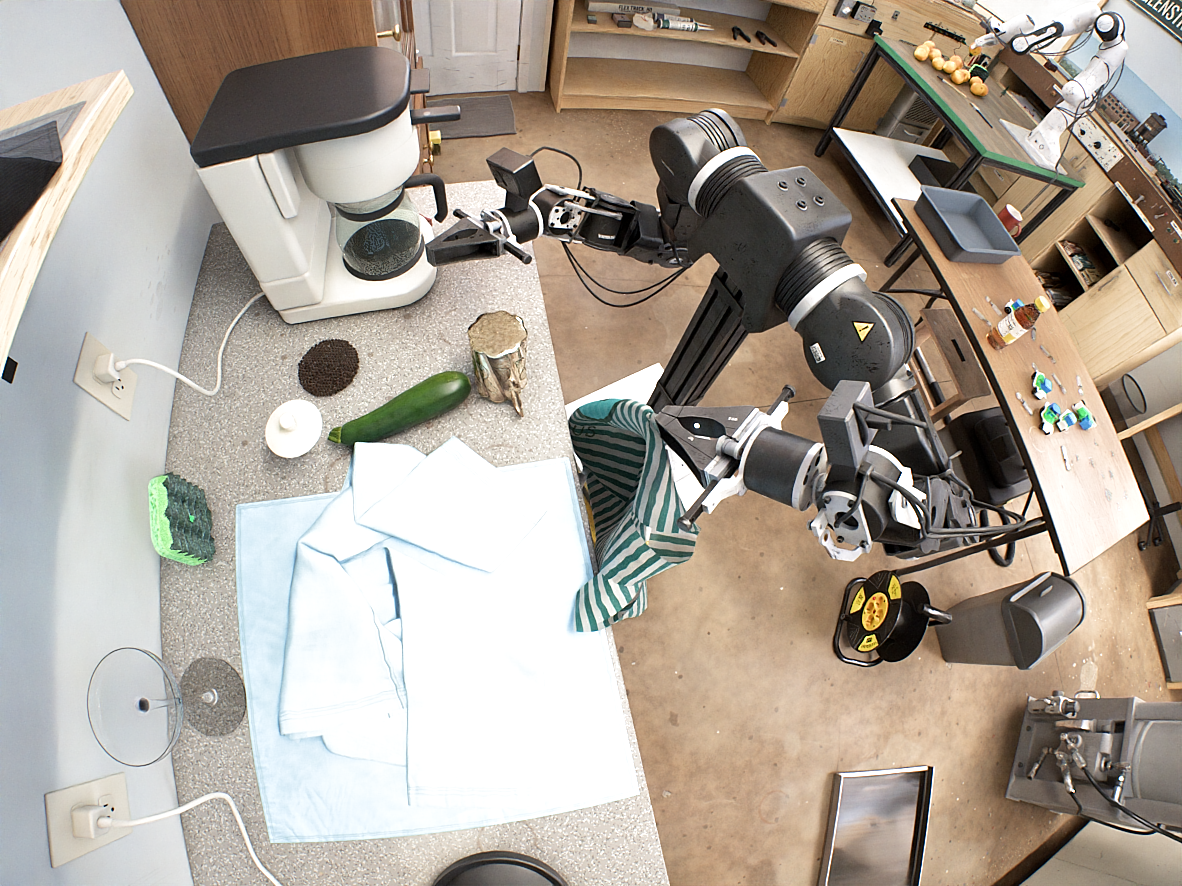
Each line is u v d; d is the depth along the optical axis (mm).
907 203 1348
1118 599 1749
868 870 1189
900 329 443
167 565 529
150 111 517
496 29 2057
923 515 354
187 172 649
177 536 467
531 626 582
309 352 672
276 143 414
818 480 375
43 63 301
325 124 418
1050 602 1171
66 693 313
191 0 440
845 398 306
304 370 657
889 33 2037
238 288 704
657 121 2471
